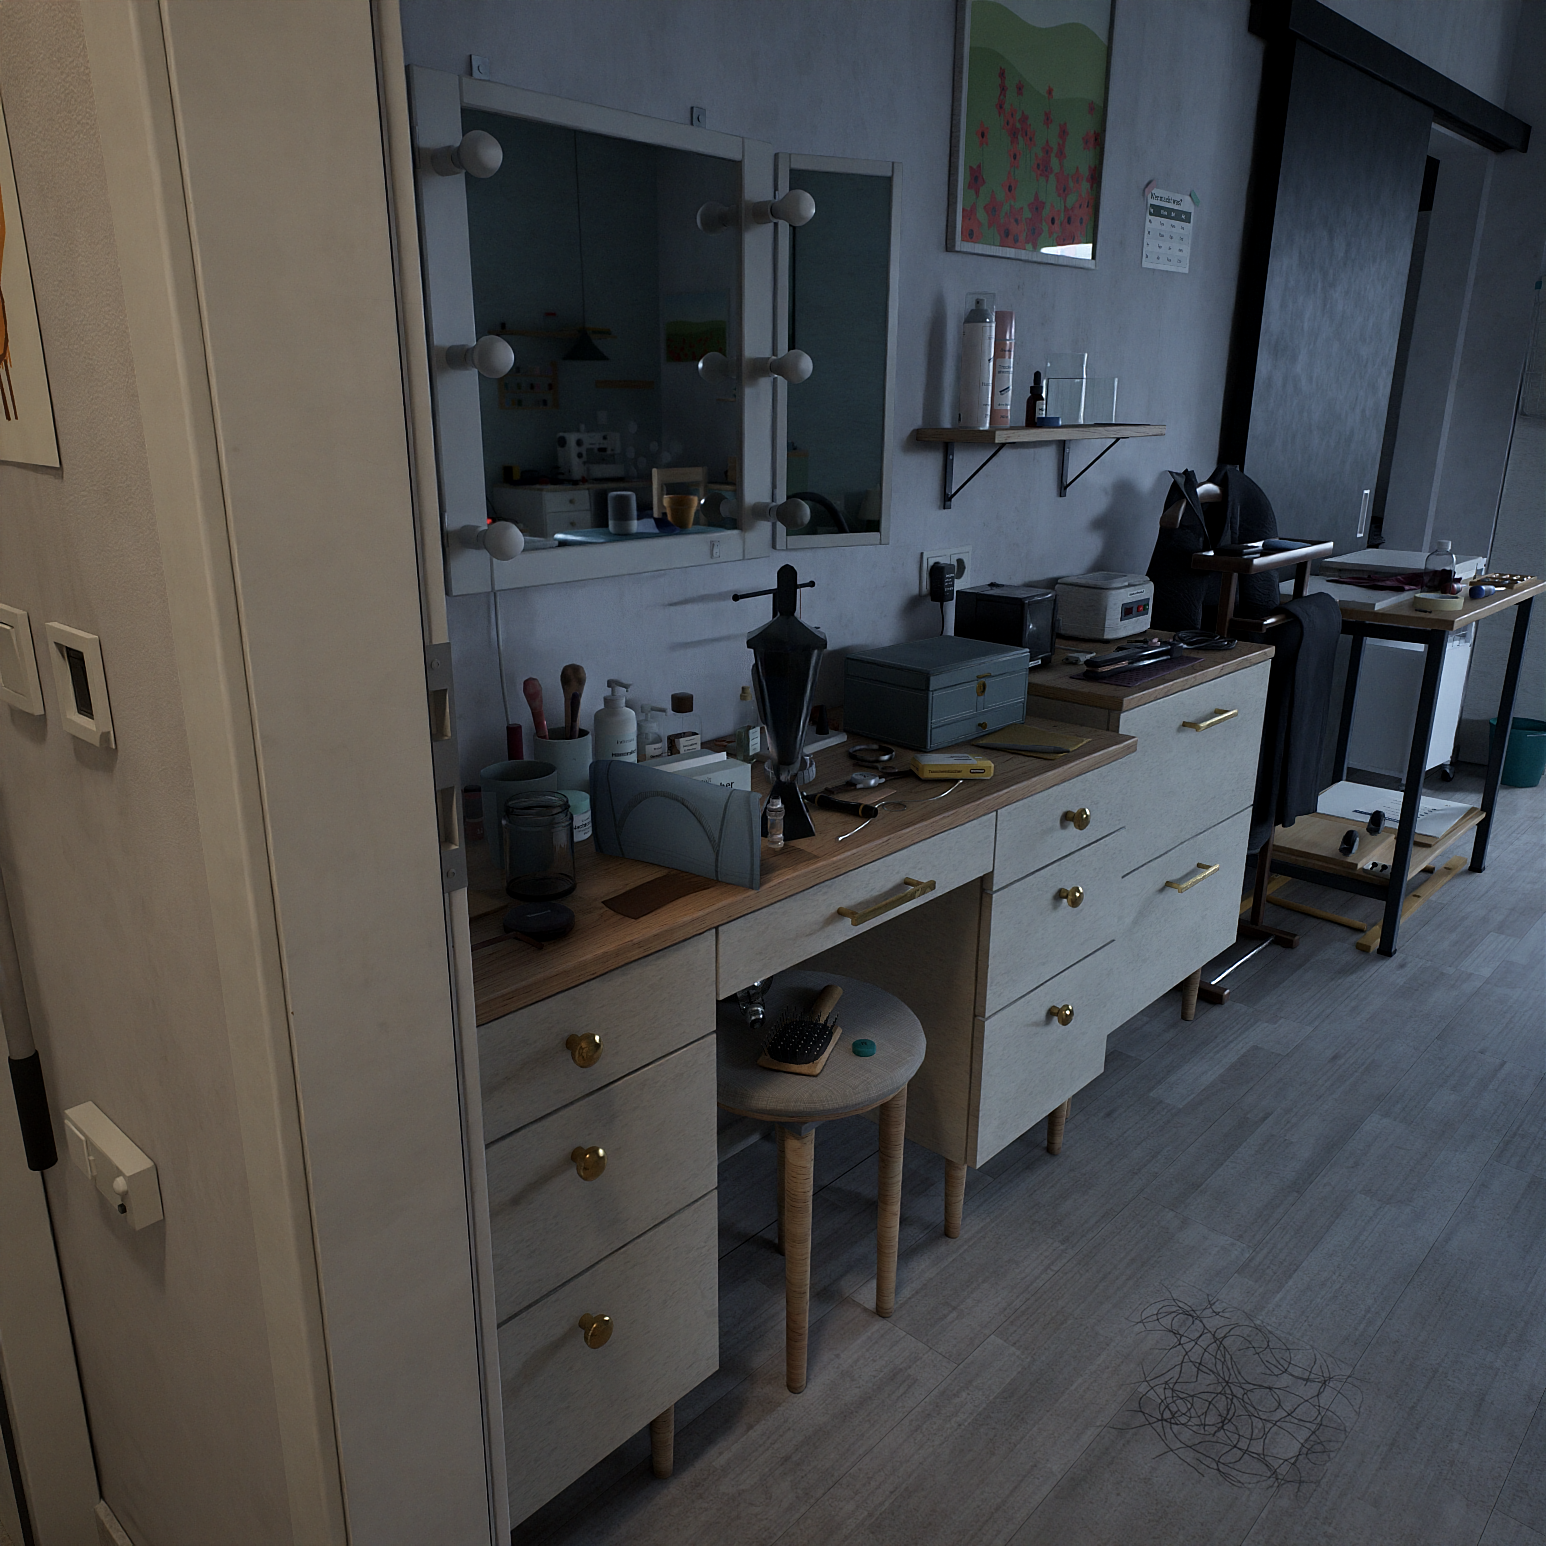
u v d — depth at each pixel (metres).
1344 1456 1.538
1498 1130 2.221
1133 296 2.542
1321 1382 1.651
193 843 0.816
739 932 1.313
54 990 1.118
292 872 0.743
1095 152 2.317
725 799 1.291
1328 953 2.919
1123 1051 2.474
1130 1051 2.475
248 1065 0.789
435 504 0.775
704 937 1.273
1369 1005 2.670
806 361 1.693
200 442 0.659
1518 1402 1.624
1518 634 3.235
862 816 1.535
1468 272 4.051
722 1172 2.082
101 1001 1.029
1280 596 2.885
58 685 0.906
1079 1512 1.457
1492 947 2.958
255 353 0.666
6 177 0.783
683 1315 1.377
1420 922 3.095
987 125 2.067
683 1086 1.297
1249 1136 2.194
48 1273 1.303
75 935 1.039
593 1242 1.244
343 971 0.783
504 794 1.326
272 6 0.638
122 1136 1.054
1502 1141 2.188
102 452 0.779
